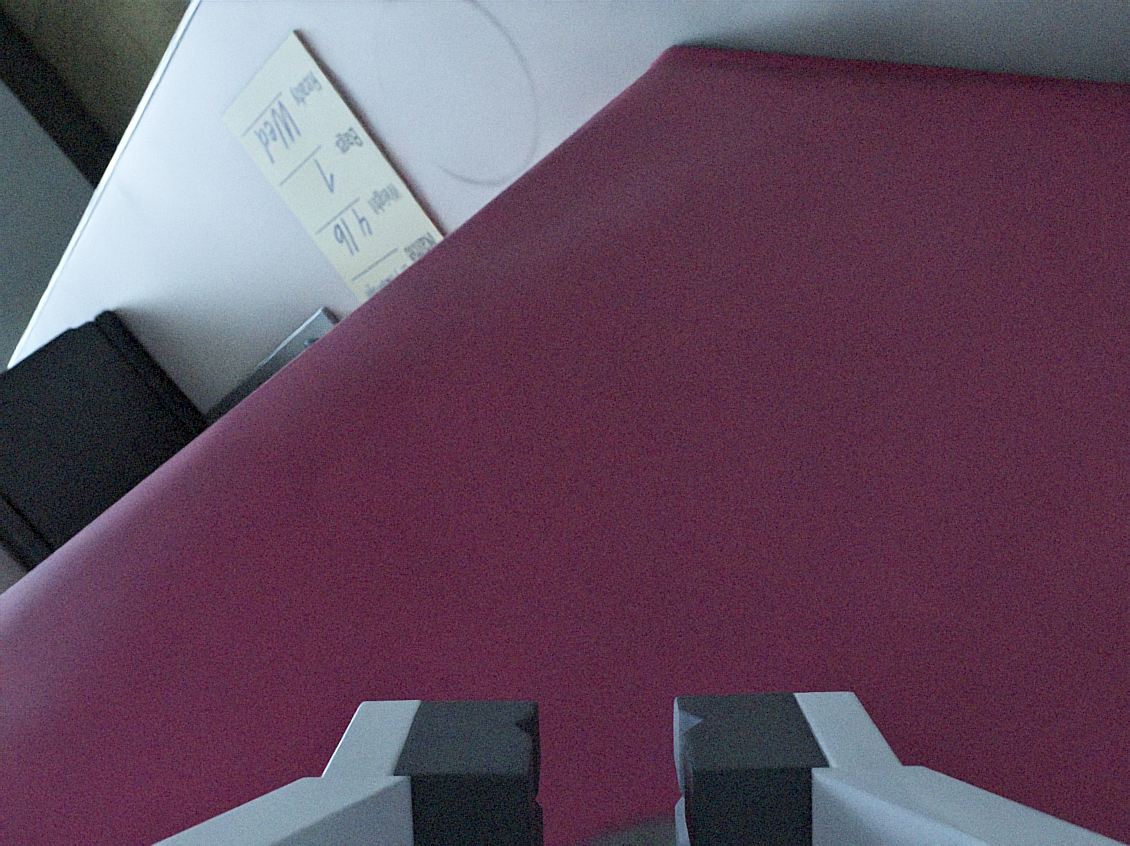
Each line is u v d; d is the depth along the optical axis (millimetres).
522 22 325
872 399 166
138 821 132
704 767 78
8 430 560
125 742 142
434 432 179
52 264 2208
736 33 286
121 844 130
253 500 175
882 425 161
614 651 138
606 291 201
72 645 160
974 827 66
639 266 206
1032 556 136
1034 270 183
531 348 192
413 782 78
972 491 147
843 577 140
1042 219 195
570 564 151
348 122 394
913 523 145
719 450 164
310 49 385
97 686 151
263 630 153
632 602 144
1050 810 110
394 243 421
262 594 158
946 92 242
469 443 176
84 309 626
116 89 2209
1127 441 148
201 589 162
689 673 133
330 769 79
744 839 78
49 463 566
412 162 390
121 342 602
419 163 388
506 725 86
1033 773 113
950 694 123
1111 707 118
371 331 213
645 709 130
